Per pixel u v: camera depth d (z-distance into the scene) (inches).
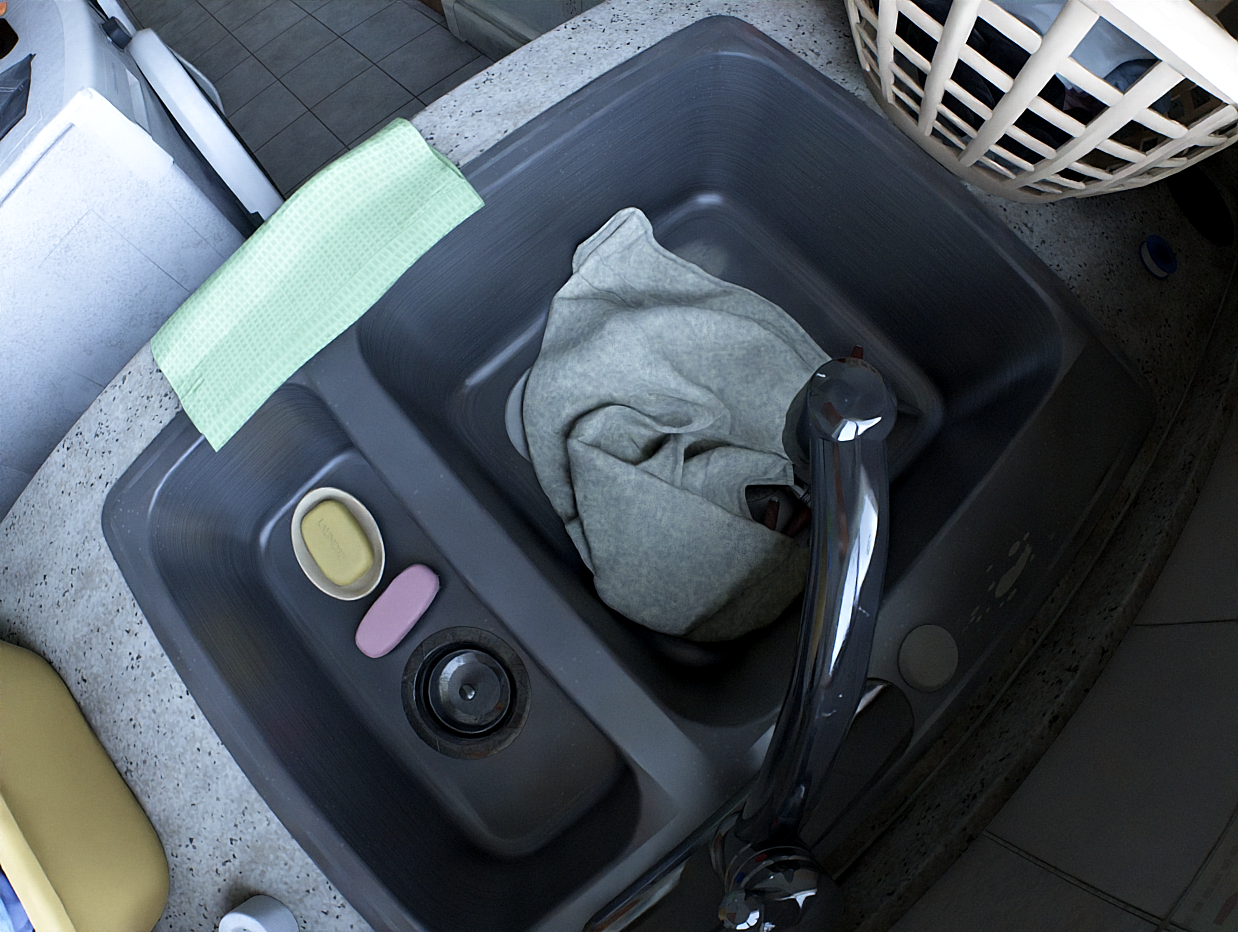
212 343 15.20
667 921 11.92
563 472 22.08
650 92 17.90
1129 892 6.07
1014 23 9.49
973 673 13.52
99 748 12.51
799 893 8.79
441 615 19.65
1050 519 14.39
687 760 13.22
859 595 7.14
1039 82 10.32
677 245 24.62
